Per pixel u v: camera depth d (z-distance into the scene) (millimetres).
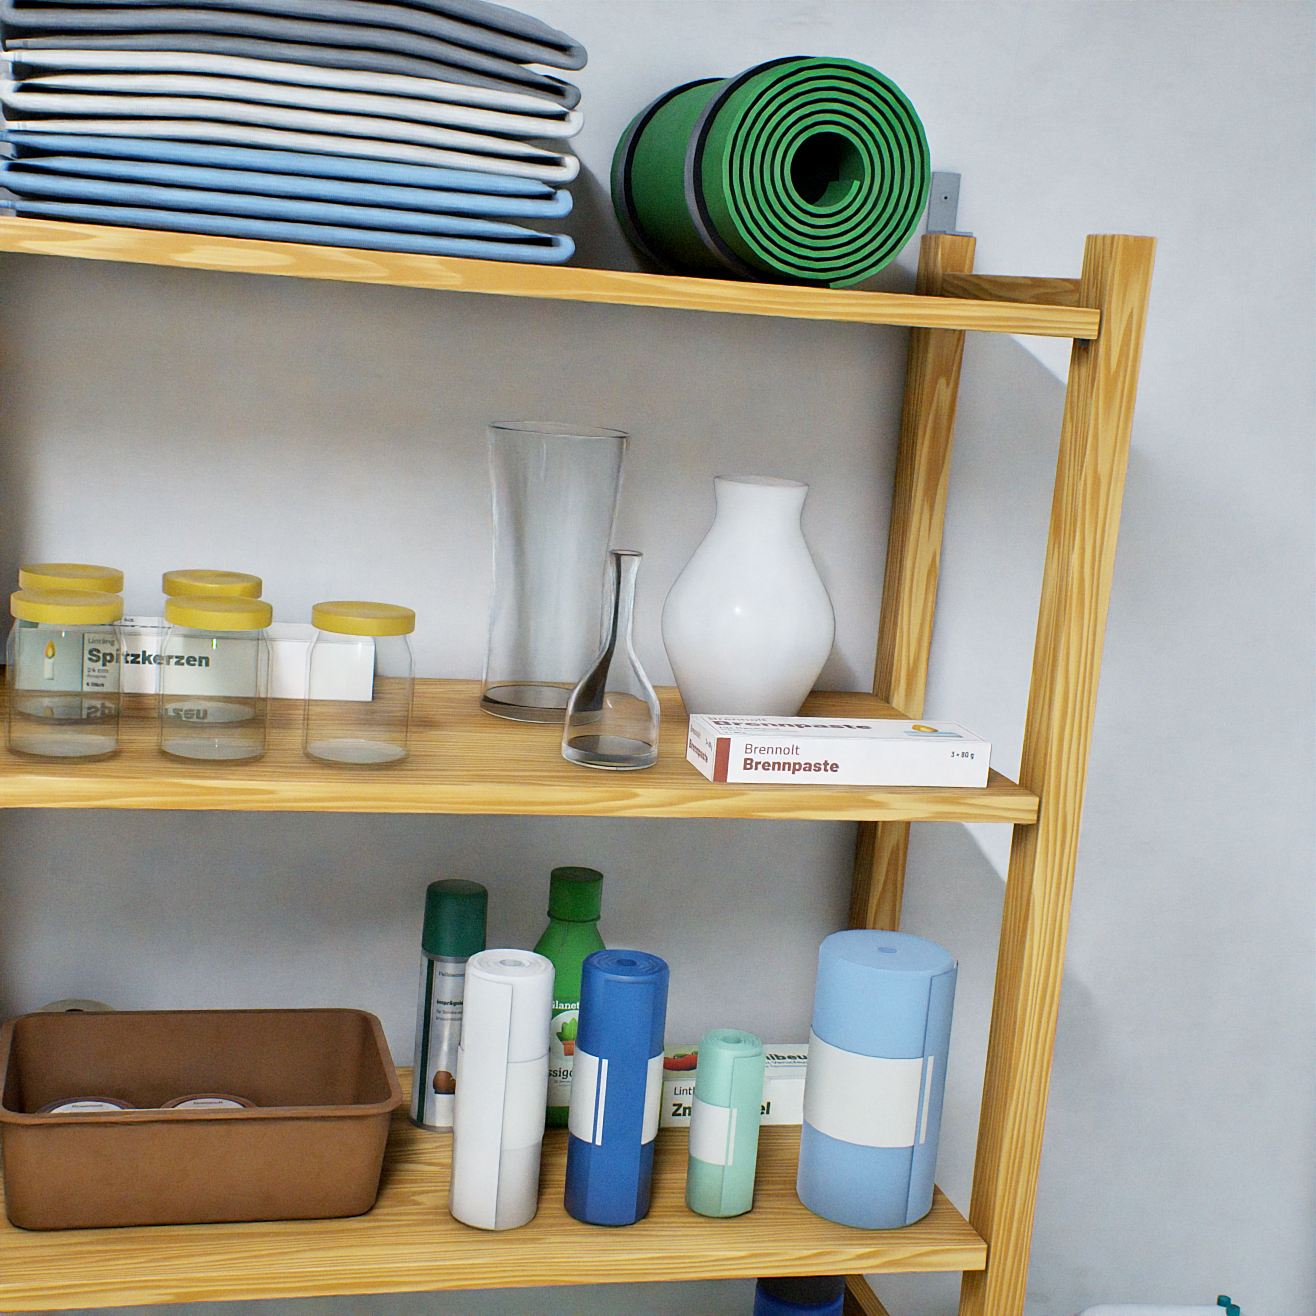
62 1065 1604
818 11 1686
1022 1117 1525
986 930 1892
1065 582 1453
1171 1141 1983
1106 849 1903
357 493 1679
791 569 1590
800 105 1398
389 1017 1777
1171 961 1943
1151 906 1926
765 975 1851
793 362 1741
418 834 1749
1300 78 1793
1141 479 1836
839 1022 1533
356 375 1660
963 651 1830
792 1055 1766
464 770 1417
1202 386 1831
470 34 1299
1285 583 1889
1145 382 1818
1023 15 1726
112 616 1347
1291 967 1974
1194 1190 2000
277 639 1586
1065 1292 1990
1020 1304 1556
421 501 1692
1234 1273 2029
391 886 1753
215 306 1624
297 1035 1644
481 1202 1490
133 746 1410
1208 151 1787
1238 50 1775
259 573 1674
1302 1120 2011
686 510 1745
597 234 1681
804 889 1842
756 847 1823
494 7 1306
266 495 1663
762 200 1354
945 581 1813
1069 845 1488
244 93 1272
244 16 1265
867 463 1774
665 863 1807
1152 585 1859
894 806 1452
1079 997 1929
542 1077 1492
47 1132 1425
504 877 1775
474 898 1628
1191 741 1901
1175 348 1817
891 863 1805
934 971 1522
